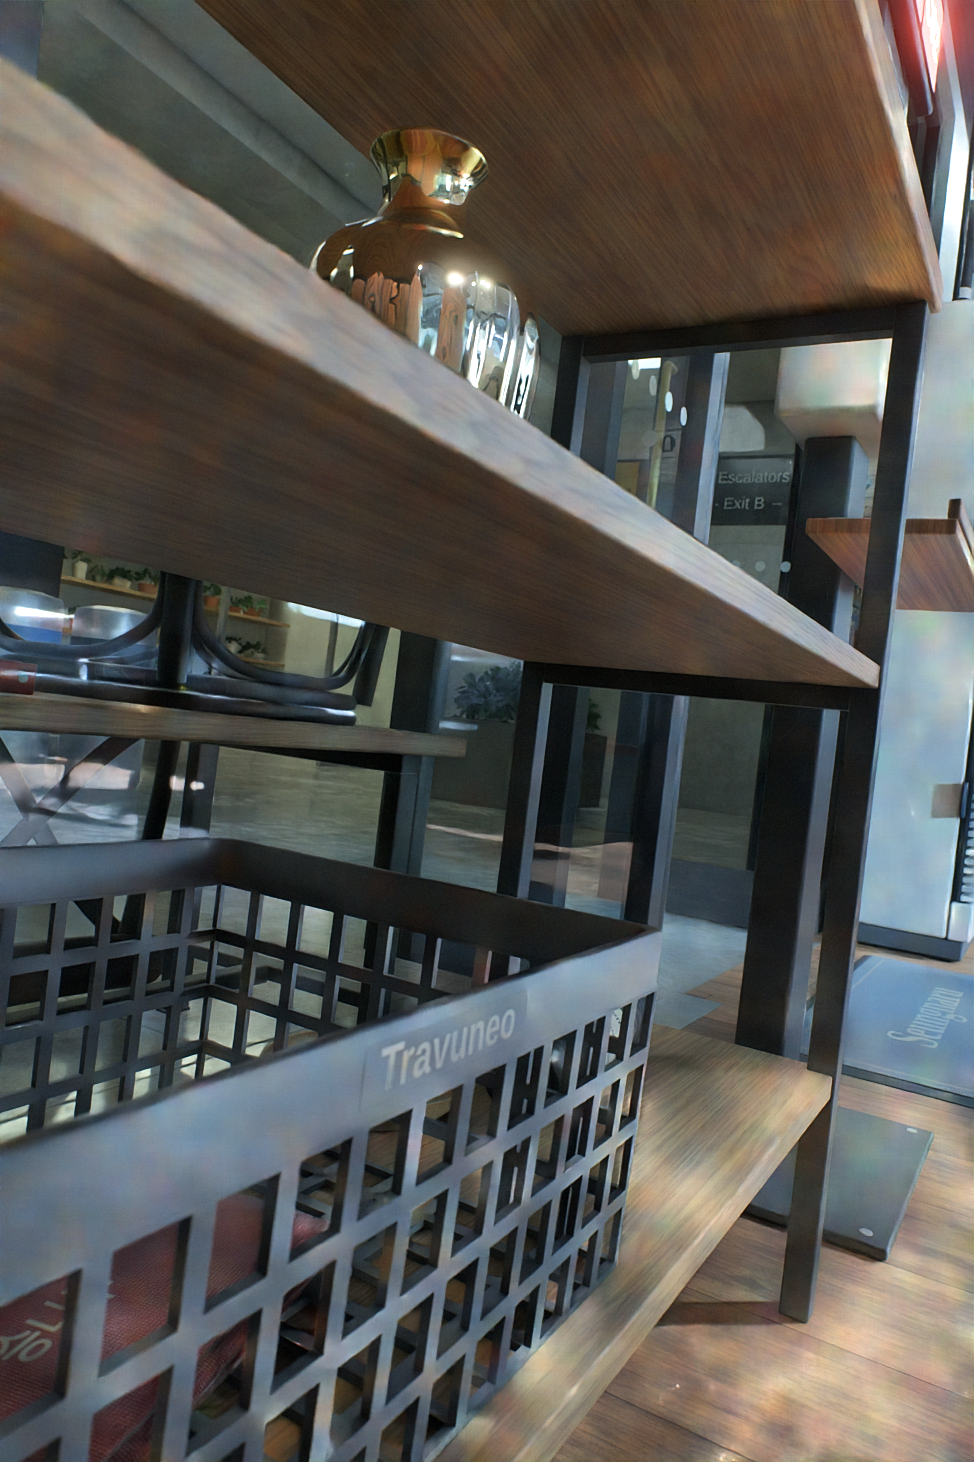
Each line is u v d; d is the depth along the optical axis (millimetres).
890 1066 1604
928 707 2677
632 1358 778
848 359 1115
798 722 1196
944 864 2635
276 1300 267
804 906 1198
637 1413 715
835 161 676
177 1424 240
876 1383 783
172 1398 238
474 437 270
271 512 379
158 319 194
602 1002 440
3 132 150
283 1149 260
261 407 244
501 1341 395
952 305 2707
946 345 2709
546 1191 415
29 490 393
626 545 366
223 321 192
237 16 602
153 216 174
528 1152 395
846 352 1116
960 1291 940
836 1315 874
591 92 634
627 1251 521
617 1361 447
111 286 180
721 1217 580
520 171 733
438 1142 628
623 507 359
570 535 356
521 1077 533
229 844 643
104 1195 211
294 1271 273
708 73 603
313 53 628
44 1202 198
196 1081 235
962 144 3447
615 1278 493
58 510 432
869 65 580
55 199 158
